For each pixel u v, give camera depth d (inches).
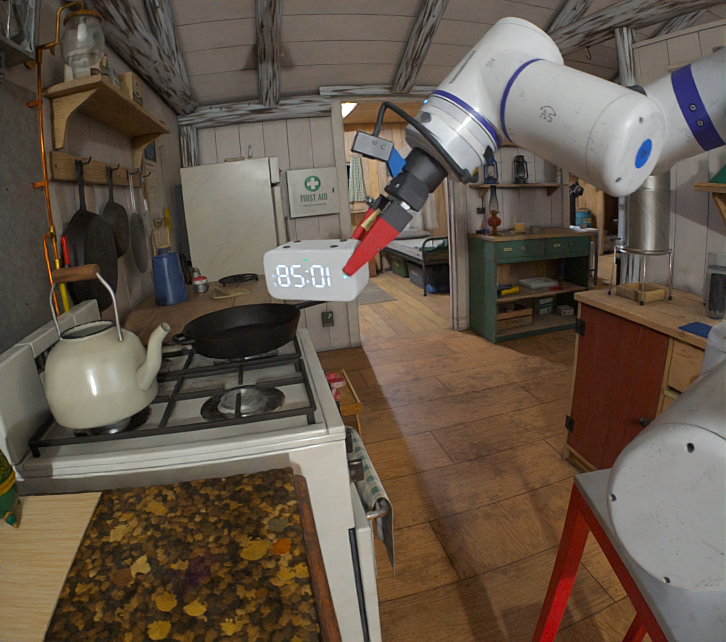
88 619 11.02
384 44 99.95
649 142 12.30
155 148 79.76
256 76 103.67
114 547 14.69
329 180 119.91
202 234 92.64
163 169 87.48
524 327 136.24
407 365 122.76
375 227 17.10
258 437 23.53
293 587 13.21
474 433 85.56
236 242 94.96
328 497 25.38
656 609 14.05
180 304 60.02
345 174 125.04
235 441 23.19
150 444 23.29
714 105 12.17
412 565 54.08
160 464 22.32
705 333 42.25
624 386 56.25
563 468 70.43
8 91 25.81
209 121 108.39
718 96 11.85
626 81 62.85
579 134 12.75
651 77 57.91
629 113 11.31
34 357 24.51
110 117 47.47
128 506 17.33
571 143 13.21
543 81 13.64
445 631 42.97
